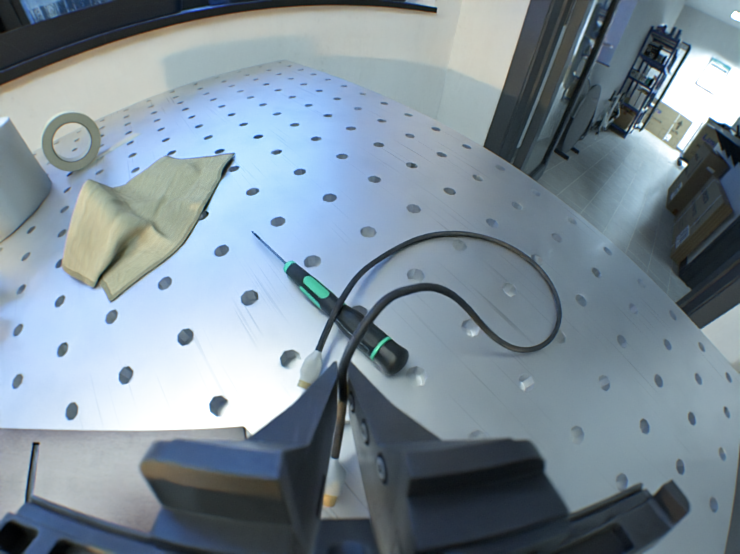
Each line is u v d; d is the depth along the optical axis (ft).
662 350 0.620
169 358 0.502
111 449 0.289
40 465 0.229
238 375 0.507
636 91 9.219
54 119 0.671
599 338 0.628
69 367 0.439
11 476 0.201
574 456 0.456
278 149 0.969
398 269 0.691
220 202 0.779
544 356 0.589
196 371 0.498
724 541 0.297
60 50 0.851
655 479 0.411
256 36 1.677
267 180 0.851
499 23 2.322
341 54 2.255
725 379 0.567
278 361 0.535
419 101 3.362
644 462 0.437
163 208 0.735
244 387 0.496
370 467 0.245
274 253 0.661
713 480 0.389
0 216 0.572
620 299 0.716
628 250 5.076
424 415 0.502
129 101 1.396
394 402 0.512
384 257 0.684
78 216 0.548
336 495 0.366
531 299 0.679
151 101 1.338
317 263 0.714
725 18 7.015
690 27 9.030
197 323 0.557
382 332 0.541
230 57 1.681
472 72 2.967
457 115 3.522
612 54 6.424
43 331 0.469
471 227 0.807
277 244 0.702
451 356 0.575
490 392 0.535
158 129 1.082
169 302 0.575
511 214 0.870
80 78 1.057
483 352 0.586
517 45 2.323
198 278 0.621
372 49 2.395
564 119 4.691
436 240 0.760
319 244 0.713
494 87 2.881
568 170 6.766
